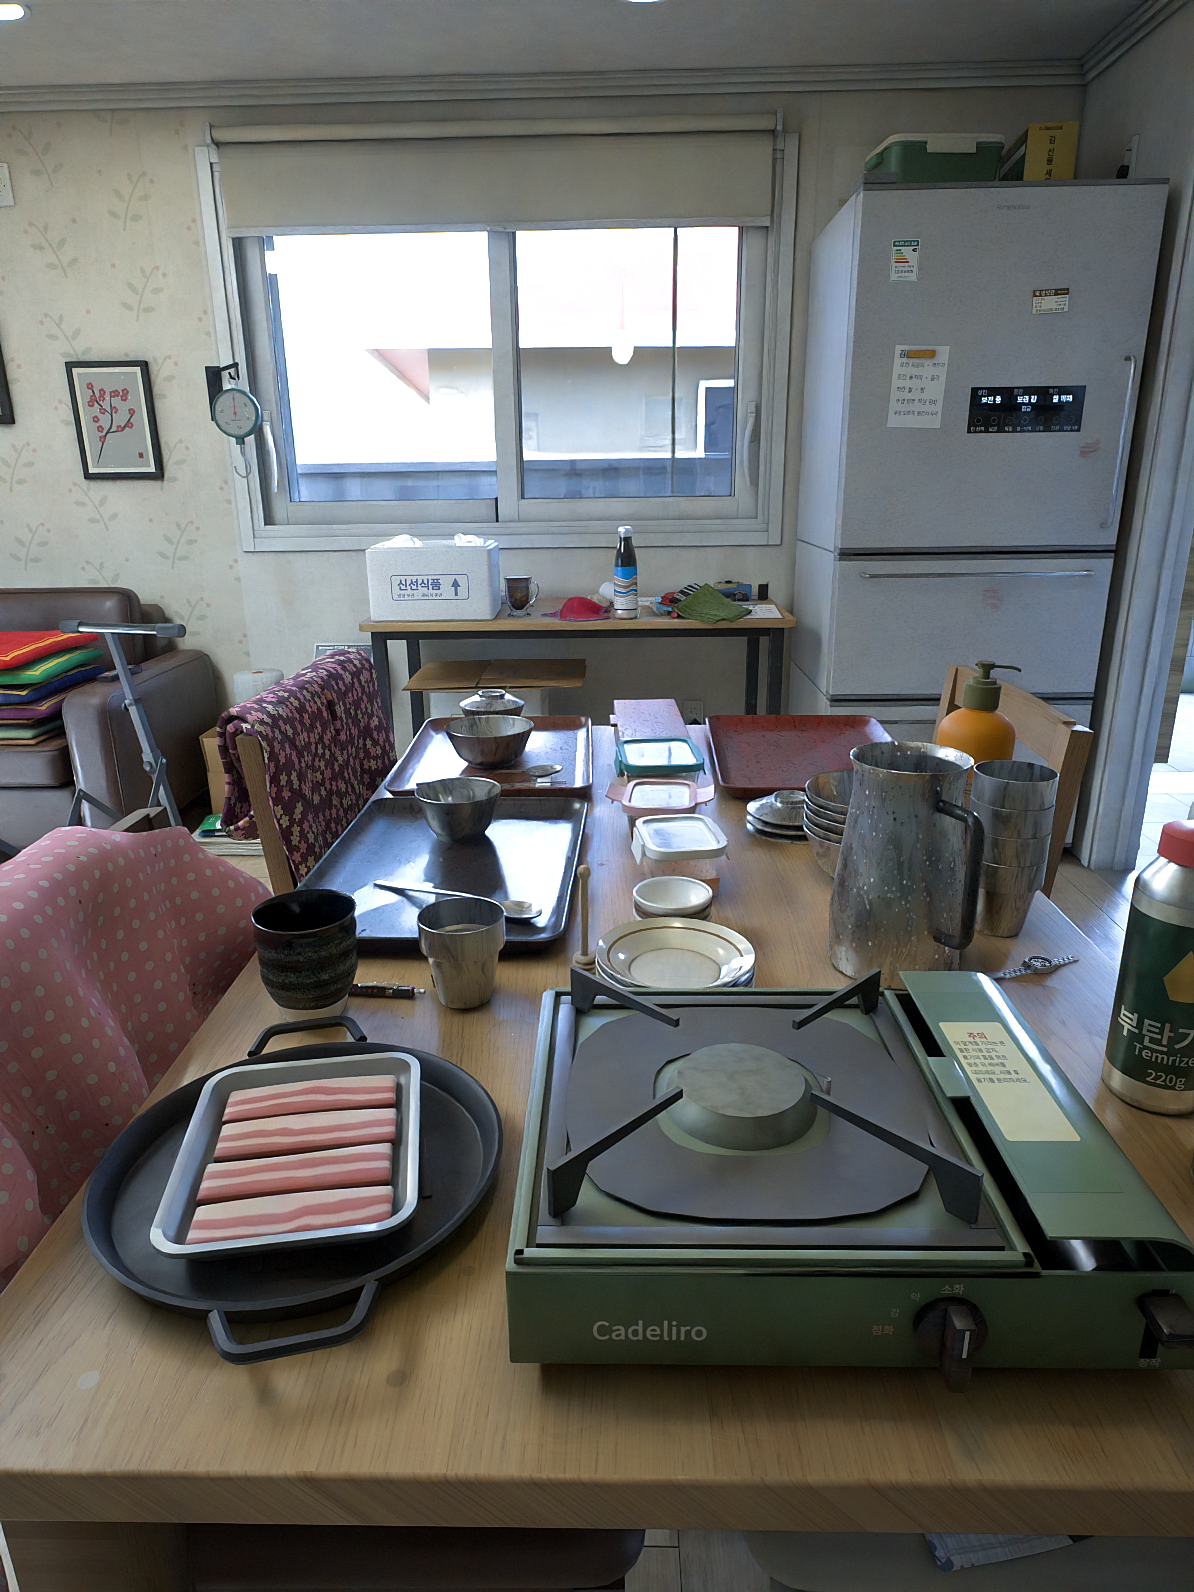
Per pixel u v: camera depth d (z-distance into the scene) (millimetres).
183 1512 461
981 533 2741
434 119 3074
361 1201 589
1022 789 896
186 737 3341
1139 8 2616
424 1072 733
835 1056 641
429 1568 677
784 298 3198
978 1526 451
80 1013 727
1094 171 2958
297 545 3479
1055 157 2697
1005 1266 472
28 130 3109
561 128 3016
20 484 3447
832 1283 472
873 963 862
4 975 679
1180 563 2702
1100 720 2941
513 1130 687
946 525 2737
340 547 3478
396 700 3657
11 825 2987
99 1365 510
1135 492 2736
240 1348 486
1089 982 872
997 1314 476
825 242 2919
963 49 2866
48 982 707
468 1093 701
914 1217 505
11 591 3334
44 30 2658
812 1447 462
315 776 1350
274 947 776
